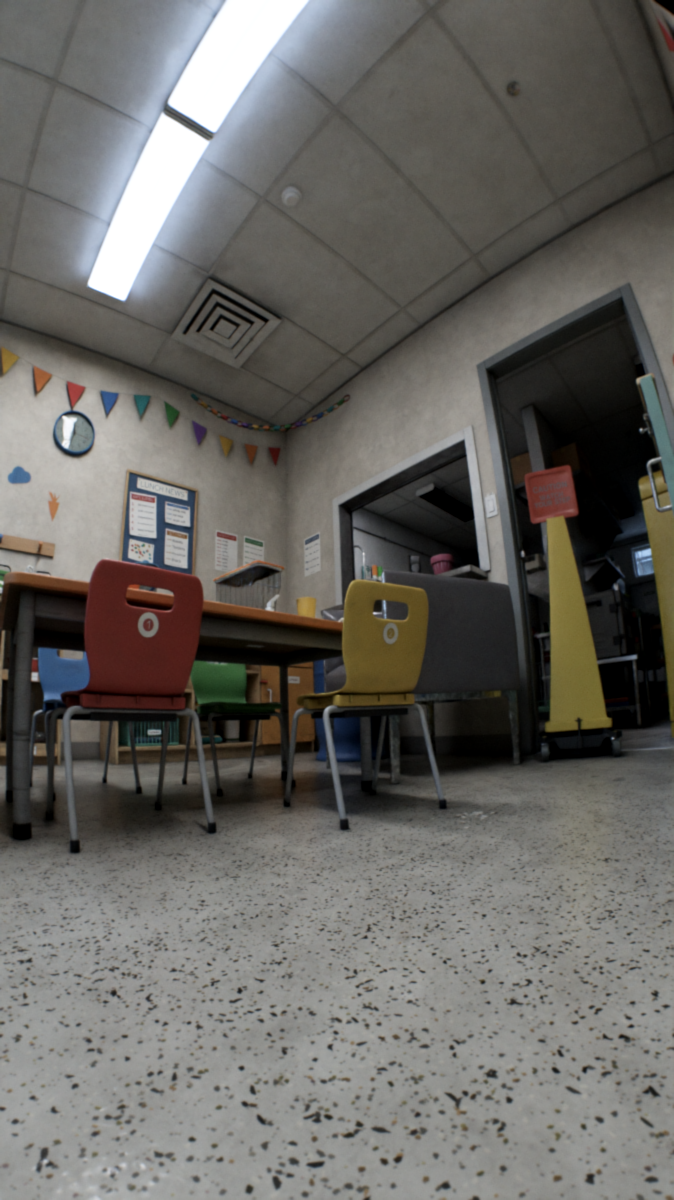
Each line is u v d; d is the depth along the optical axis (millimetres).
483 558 2458
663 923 368
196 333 2899
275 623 1291
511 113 1477
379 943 444
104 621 862
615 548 7012
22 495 2519
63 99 1291
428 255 2355
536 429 3679
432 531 6688
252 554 3723
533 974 343
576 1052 232
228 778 1884
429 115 1547
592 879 530
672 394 1672
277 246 2297
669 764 1282
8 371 2486
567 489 2066
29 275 2181
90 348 2895
